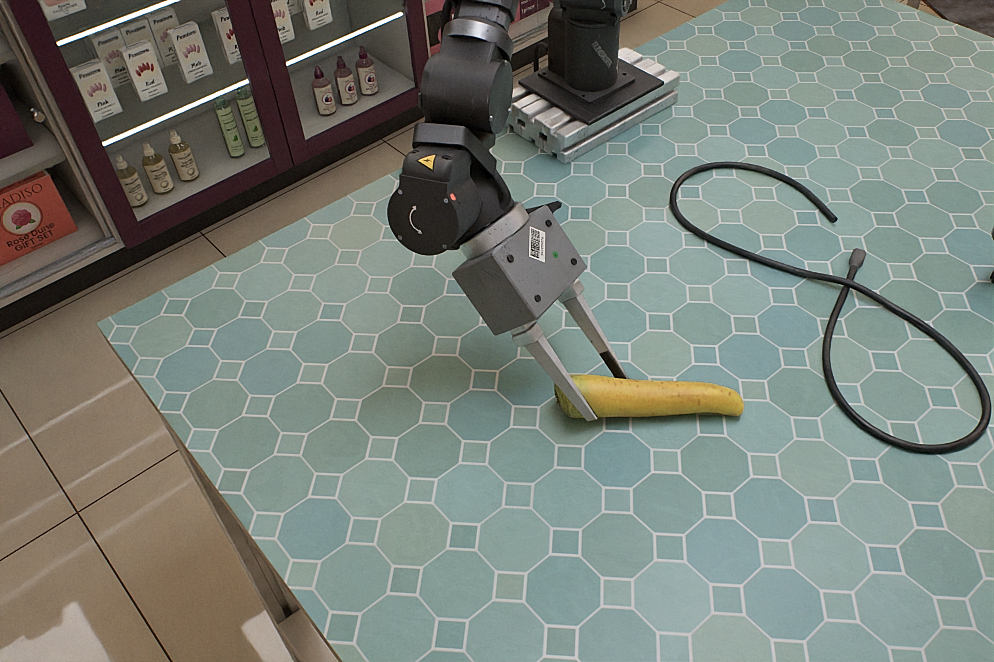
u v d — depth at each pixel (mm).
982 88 1109
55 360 2034
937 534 688
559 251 731
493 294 707
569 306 769
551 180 1018
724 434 762
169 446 1850
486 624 654
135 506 1752
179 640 1556
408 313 880
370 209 996
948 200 963
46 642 1564
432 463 755
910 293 869
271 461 764
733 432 763
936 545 682
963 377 794
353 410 798
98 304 2157
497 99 661
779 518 704
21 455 1851
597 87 1047
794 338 835
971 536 685
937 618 642
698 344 835
